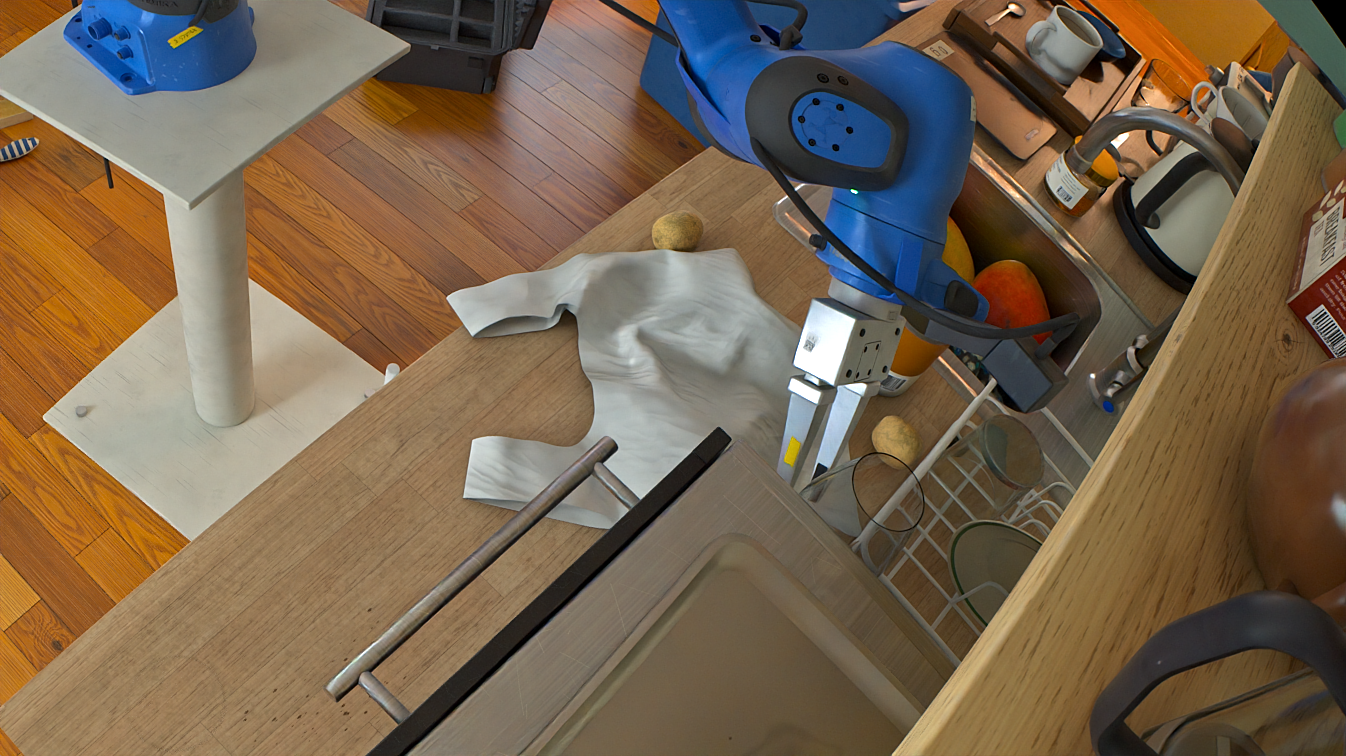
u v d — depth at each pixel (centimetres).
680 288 88.4
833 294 66.7
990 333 56.1
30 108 100.9
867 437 89.5
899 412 90.3
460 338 90.1
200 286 142.3
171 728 82.4
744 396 87.6
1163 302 96.5
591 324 89.5
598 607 58.8
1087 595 33.2
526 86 205.8
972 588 81.8
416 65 198.3
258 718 82.7
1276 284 38.0
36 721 82.2
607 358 89.7
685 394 86.6
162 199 196.3
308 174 198.2
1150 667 24.1
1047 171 97.6
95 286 191.5
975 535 76.8
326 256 193.8
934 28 104.7
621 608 58.8
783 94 54.9
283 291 191.8
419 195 197.7
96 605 178.2
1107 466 34.6
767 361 87.6
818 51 55.5
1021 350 56.7
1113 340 94.1
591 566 59.7
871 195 59.4
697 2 60.7
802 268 93.4
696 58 64.4
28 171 197.7
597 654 58.3
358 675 59.5
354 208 196.5
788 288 92.8
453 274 193.6
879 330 66.9
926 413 90.5
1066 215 98.2
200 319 150.9
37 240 193.8
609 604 58.9
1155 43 234.6
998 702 32.2
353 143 200.4
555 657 58.2
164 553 180.3
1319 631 18.3
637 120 204.8
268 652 83.8
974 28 100.9
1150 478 34.5
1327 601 25.2
